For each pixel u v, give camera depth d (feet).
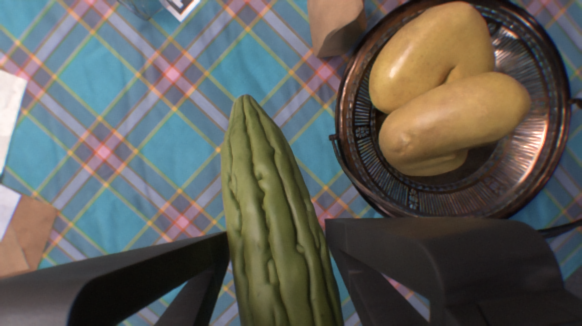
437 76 0.916
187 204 1.395
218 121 1.351
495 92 0.761
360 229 0.245
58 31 1.277
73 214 1.383
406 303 0.260
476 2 0.997
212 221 1.410
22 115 1.317
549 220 1.468
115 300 0.166
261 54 1.320
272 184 0.347
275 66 1.329
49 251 1.402
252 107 0.434
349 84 1.018
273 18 1.302
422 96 0.842
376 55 1.025
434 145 0.826
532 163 1.093
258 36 1.310
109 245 1.408
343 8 0.880
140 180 1.373
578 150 1.426
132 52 1.300
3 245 1.380
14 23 1.266
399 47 0.899
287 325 0.293
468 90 0.777
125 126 1.340
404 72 0.895
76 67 1.299
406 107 0.854
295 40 1.317
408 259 0.166
